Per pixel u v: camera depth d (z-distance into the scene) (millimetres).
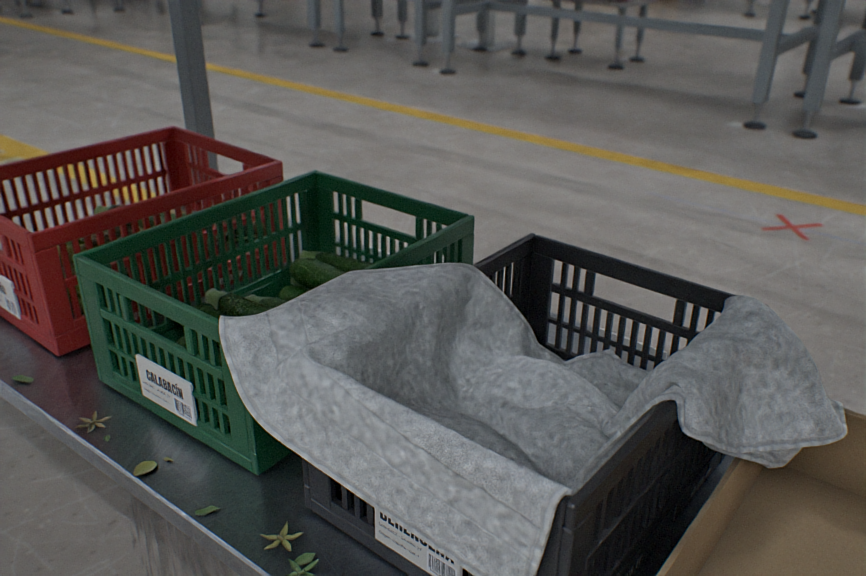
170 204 1126
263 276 1188
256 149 2555
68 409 969
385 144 2617
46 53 3864
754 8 5434
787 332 769
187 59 1493
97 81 3363
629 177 2346
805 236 1964
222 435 875
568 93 3263
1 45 4021
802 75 3584
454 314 898
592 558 631
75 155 1301
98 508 1102
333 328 797
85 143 2590
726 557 760
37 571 1003
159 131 1403
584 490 584
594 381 1003
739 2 5696
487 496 613
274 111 2971
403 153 2533
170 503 826
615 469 611
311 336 796
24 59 3733
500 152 2552
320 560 758
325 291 845
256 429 833
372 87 3327
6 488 1137
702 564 744
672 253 1870
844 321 1588
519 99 3168
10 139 2617
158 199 1108
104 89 3240
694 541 681
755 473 844
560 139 2685
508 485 597
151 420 950
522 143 2641
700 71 3651
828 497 836
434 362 865
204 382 860
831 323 1580
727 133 2761
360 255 1220
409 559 726
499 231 1978
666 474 727
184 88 1531
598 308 979
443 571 698
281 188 1164
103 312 941
